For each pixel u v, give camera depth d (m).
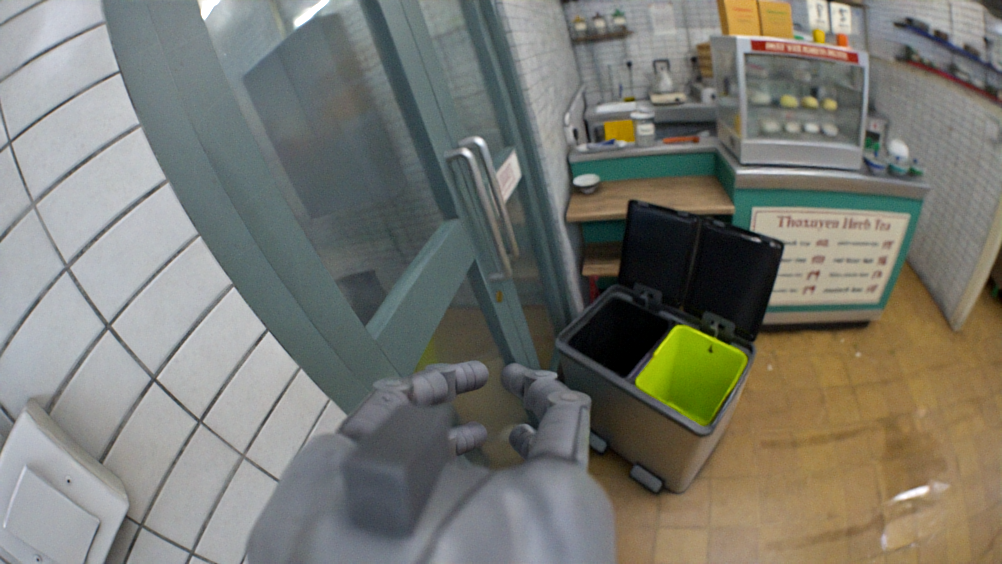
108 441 0.113
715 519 0.948
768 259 0.785
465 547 0.059
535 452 0.112
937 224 0.922
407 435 0.069
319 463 0.084
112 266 0.127
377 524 0.057
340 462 0.057
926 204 1.002
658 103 1.961
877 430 0.837
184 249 0.181
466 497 0.072
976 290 0.617
